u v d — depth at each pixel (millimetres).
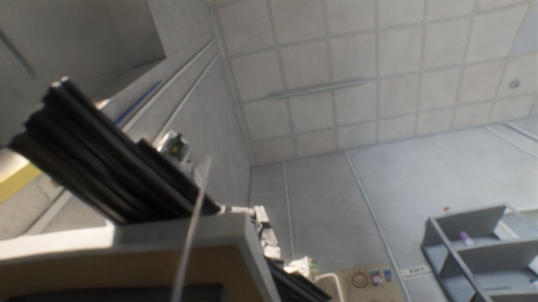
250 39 2854
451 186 2650
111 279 382
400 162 3187
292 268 577
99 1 2301
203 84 2188
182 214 350
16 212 521
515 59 2900
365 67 3016
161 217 357
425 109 3307
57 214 619
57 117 286
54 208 600
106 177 313
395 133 3521
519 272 1796
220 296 354
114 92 1029
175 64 1630
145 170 309
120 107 987
